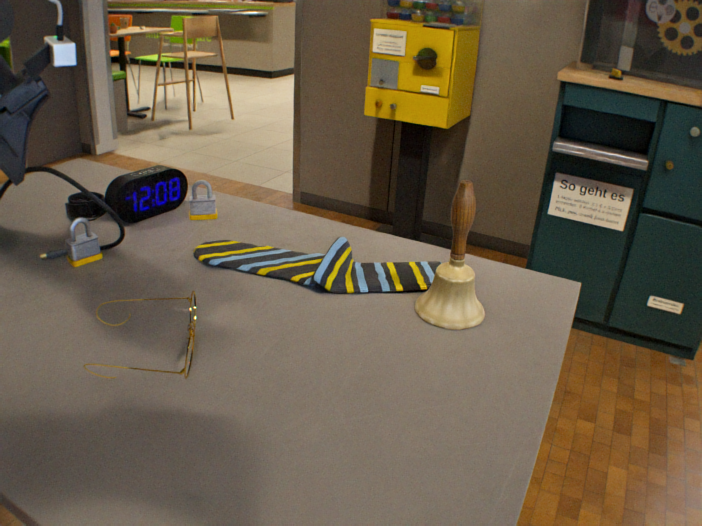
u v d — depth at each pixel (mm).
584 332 1957
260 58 6521
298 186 2905
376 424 468
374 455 435
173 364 522
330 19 2474
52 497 365
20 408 444
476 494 402
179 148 3761
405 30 1944
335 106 2634
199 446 430
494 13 2149
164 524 359
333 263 660
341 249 669
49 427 429
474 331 606
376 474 417
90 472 392
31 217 812
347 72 2539
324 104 2656
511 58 2190
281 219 856
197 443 433
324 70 2587
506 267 751
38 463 392
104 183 962
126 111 4132
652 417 1543
